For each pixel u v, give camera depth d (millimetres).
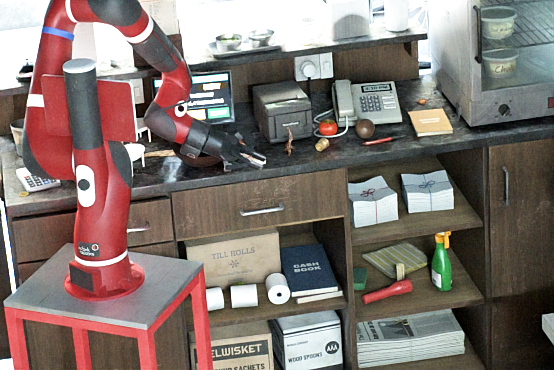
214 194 4777
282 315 5006
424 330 5281
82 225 4114
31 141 4196
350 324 5032
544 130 4876
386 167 5424
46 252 4754
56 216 4719
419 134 4899
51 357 4879
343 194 4847
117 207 4108
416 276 5269
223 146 4495
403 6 5157
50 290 4201
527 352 5151
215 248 5109
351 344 5058
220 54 5084
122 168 4121
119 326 4038
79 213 4115
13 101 5138
